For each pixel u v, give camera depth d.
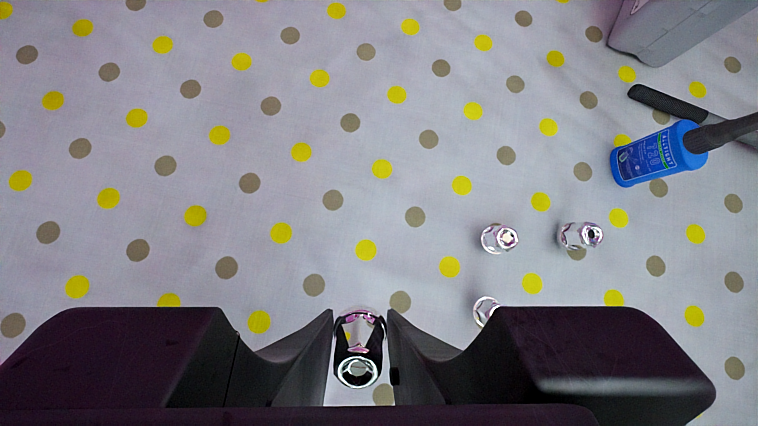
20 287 0.247
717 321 0.275
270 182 0.272
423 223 0.274
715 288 0.279
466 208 0.279
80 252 0.254
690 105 0.291
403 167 0.281
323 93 0.289
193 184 0.268
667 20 0.267
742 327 0.275
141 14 0.292
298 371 0.076
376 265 0.266
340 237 0.268
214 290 0.255
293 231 0.267
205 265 0.258
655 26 0.275
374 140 0.284
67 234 0.256
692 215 0.290
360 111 0.288
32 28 0.283
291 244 0.265
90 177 0.264
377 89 0.293
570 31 0.315
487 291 0.267
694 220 0.289
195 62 0.287
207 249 0.260
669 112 0.298
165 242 0.259
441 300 0.264
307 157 0.278
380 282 0.264
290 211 0.269
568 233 0.258
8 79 0.274
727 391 0.265
